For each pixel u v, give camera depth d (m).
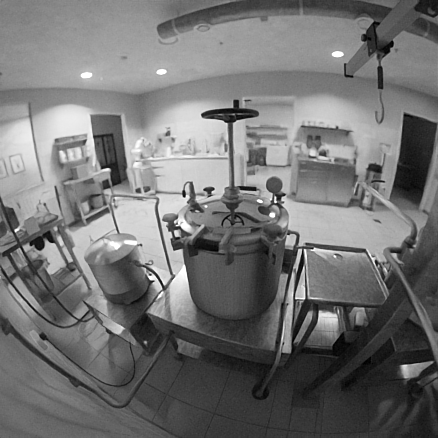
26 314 0.742
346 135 2.918
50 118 2.052
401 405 0.424
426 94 1.814
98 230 2.663
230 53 2.131
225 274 0.587
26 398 0.084
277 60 2.316
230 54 2.167
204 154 3.935
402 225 2.349
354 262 0.821
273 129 6.959
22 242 0.856
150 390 0.759
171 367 0.916
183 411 0.662
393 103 2.252
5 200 1.599
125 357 0.941
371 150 2.845
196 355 0.889
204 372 0.895
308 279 0.734
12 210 1.503
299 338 0.885
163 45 1.695
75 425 0.117
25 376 0.131
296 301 1.165
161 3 0.888
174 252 2.103
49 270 1.685
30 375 0.150
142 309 0.913
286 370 0.867
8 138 2.266
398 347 0.431
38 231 0.983
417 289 0.248
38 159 2.045
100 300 0.941
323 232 2.356
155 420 0.593
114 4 0.738
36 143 1.933
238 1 0.852
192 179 3.821
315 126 2.957
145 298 0.989
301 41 1.592
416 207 3.046
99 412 0.259
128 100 3.630
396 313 0.289
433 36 0.416
